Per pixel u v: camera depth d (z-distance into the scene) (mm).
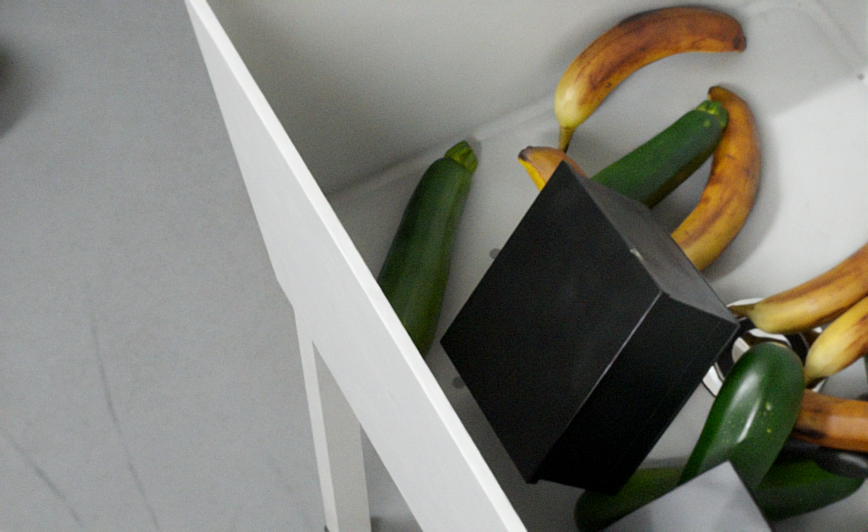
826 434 1480
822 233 1649
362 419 1593
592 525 1504
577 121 1666
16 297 2288
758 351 1462
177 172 2353
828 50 1727
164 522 2162
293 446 2196
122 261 2304
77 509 2172
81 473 2190
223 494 2174
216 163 2357
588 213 1480
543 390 1468
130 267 2300
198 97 2398
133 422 2215
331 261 1352
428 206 1628
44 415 2222
